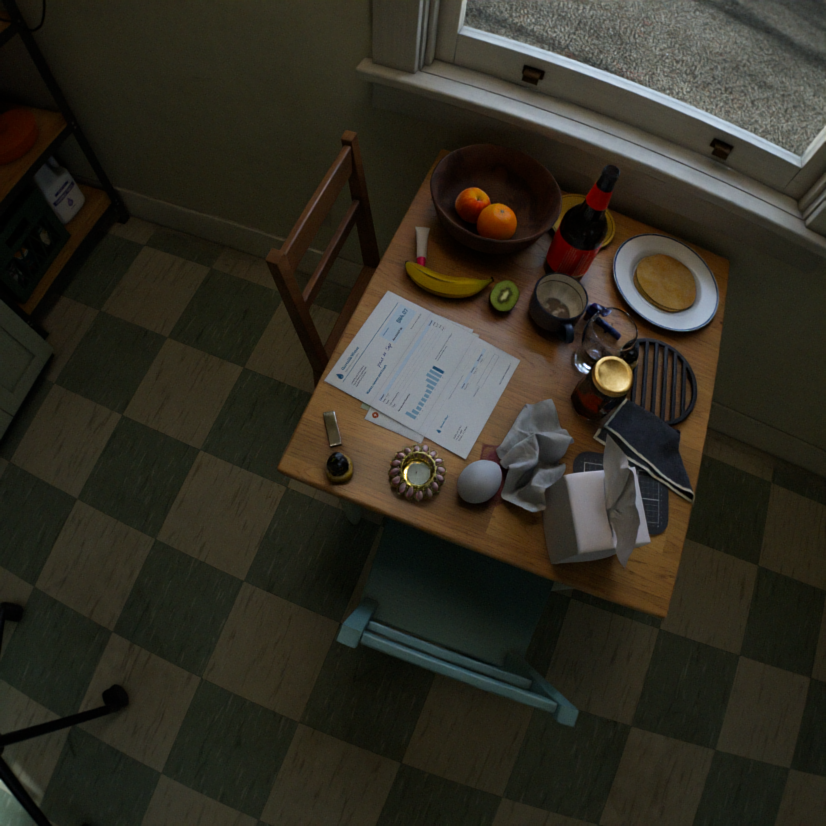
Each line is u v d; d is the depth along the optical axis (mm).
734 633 1564
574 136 979
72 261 1734
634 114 979
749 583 1623
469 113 1055
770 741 1448
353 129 1228
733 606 1594
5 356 1426
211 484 1618
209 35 1080
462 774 1386
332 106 1181
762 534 1683
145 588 1496
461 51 993
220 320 1809
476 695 1466
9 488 1556
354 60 1042
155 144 1516
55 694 1362
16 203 1488
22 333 1455
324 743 1392
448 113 1073
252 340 1792
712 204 1018
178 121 1388
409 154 1244
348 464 869
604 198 845
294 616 1507
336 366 960
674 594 1598
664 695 1490
